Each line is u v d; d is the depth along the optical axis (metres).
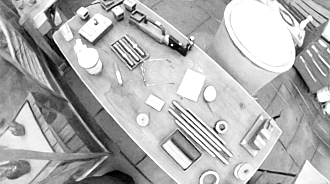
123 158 1.550
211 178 0.789
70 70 1.808
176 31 1.045
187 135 0.858
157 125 0.870
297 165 1.489
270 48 0.920
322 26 1.263
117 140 1.600
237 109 0.905
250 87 1.178
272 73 0.925
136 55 0.957
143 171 1.518
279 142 1.610
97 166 1.417
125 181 1.284
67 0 2.180
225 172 0.799
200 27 2.024
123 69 0.957
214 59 1.262
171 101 0.910
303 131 1.640
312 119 1.691
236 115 0.895
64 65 1.746
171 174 0.795
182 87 0.923
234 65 1.057
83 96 1.721
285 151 1.569
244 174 0.739
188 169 0.805
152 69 0.962
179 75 0.955
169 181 1.494
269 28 0.974
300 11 2.202
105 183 0.878
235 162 0.815
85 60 0.829
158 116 0.884
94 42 0.979
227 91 0.935
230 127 0.874
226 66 1.139
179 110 0.896
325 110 1.675
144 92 0.920
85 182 0.748
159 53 0.993
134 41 0.995
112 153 1.514
